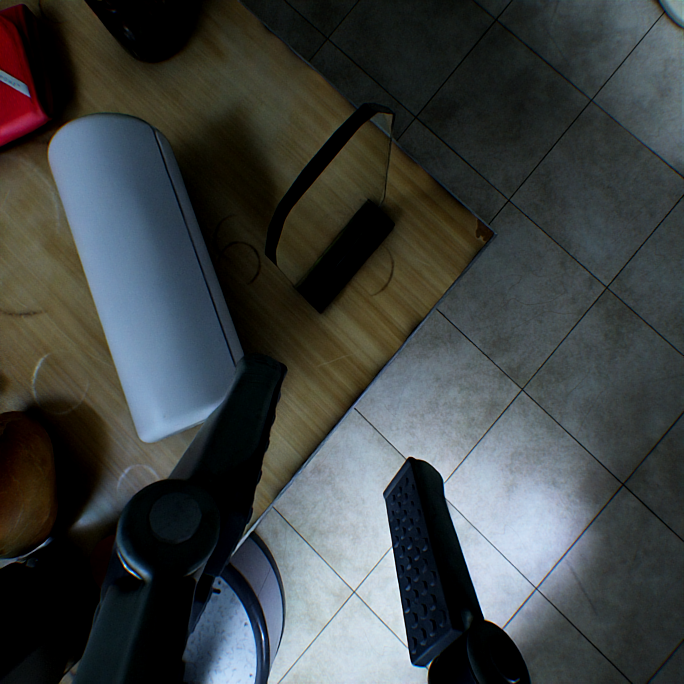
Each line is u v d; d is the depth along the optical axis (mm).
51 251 454
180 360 321
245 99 447
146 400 319
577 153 1157
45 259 454
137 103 455
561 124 1164
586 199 1149
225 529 63
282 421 426
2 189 462
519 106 1175
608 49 1165
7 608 352
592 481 1111
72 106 461
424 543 97
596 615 1094
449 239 423
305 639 1145
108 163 332
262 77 446
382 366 422
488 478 1131
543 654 1098
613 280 1134
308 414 425
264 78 446
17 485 377
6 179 462
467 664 77
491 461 1133
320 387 425
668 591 1084
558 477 1118
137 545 50
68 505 438
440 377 1154
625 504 1102
